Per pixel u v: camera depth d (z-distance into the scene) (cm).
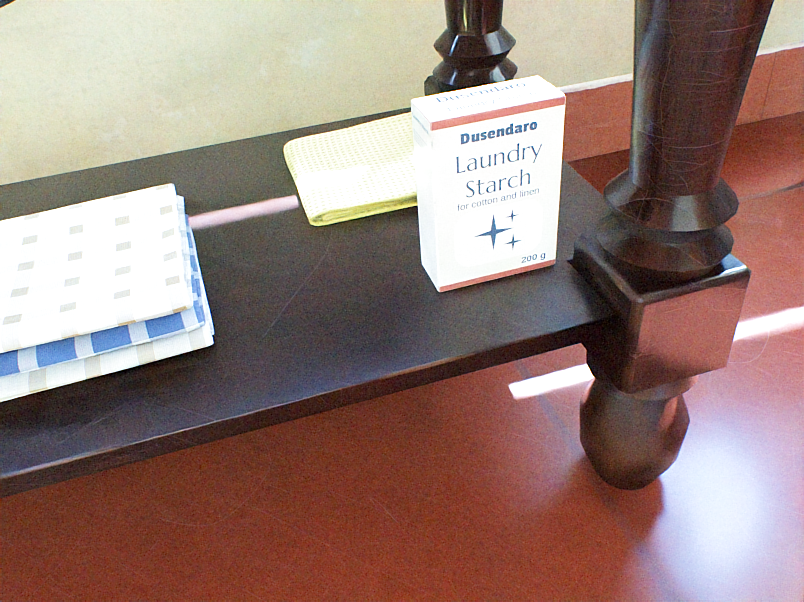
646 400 54.6
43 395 46.2
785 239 88.4
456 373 47.0
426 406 70.5
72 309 45.8
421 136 46.5
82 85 83.7
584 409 58.8
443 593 54.9
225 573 57.6
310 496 63.0
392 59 92.7
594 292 50.5
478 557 57.1
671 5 37.6
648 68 40.8
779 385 69.4
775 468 61.8
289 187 65.9
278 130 93.5
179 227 53.0
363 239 58.1
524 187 48.6
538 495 61.4
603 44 100.2
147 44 83.2
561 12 95.8
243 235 59.9
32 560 59.9
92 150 88.1
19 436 43.4
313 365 46.6
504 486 62.4
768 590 53.3
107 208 55.7
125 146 89.0
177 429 43.0
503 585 55.1
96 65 82.9
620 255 47.1
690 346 49.6
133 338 46.2
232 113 90.6
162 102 87.3
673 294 46.4
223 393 45.1
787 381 69.7
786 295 79.9
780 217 92.3
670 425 55.6
